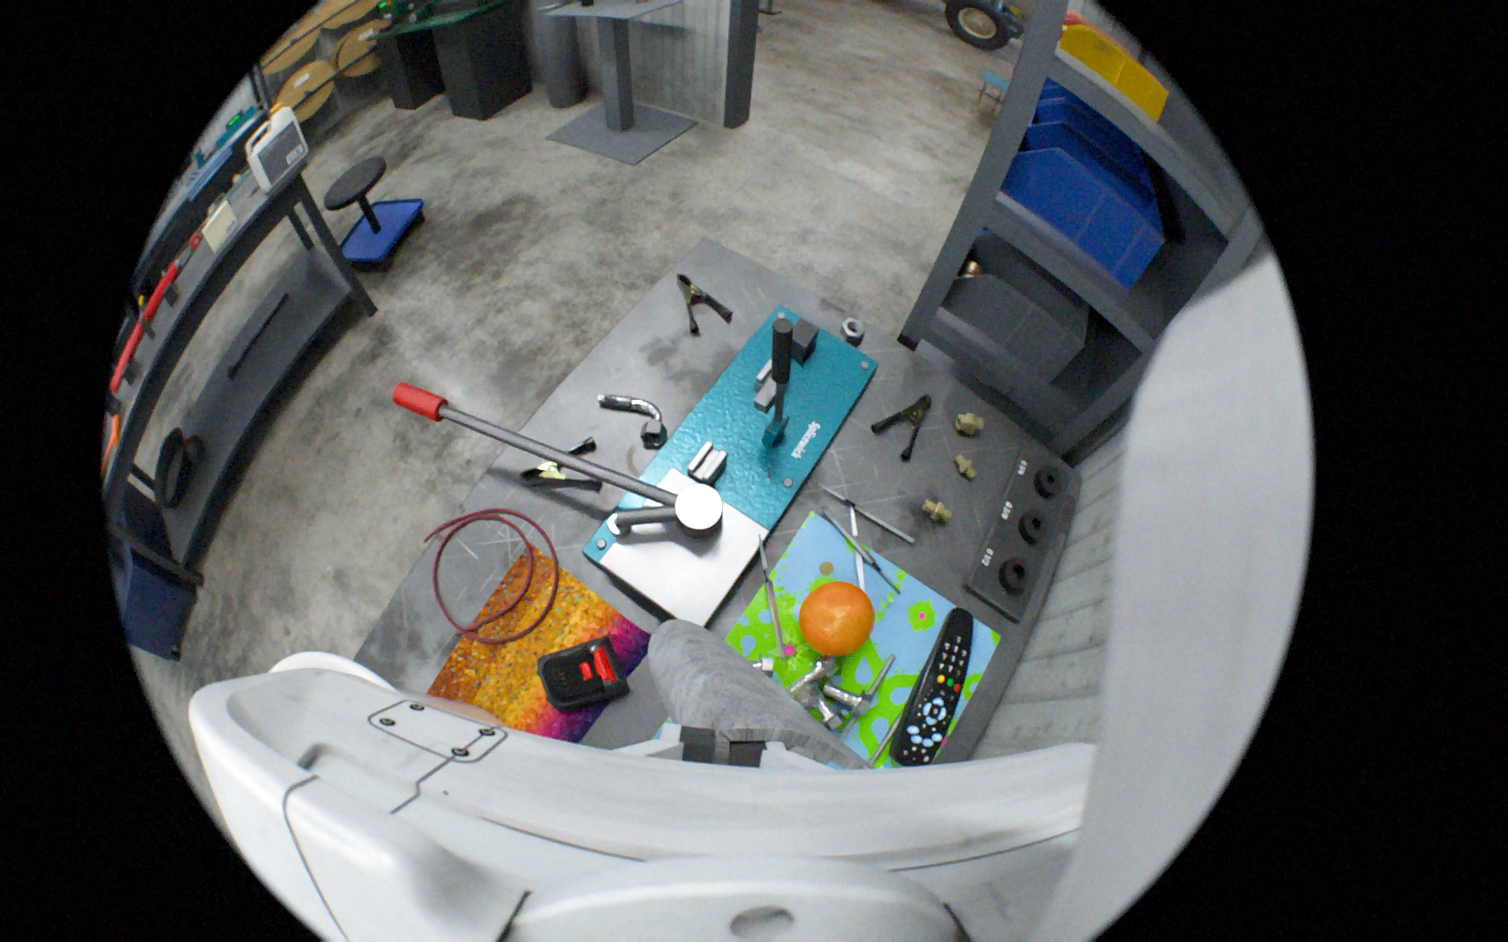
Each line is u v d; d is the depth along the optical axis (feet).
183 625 4.105
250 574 4.597
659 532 1.951
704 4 5.337
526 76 7.757
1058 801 0.219
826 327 2.448
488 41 6.264
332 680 0.291
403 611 1.905
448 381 5.608
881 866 0.199
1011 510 2.092
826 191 6.924
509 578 1.980
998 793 0.253
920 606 1.976
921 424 2.275
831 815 0.250
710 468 2.010
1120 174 1.553
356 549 4.843
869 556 2.017
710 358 2.363
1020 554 2.018
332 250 4.699
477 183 6.990
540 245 6.389
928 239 6.659
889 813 0.248
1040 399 2.474
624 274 6.187
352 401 5.508
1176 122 1.330
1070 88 1.030
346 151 7.995
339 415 5.435
